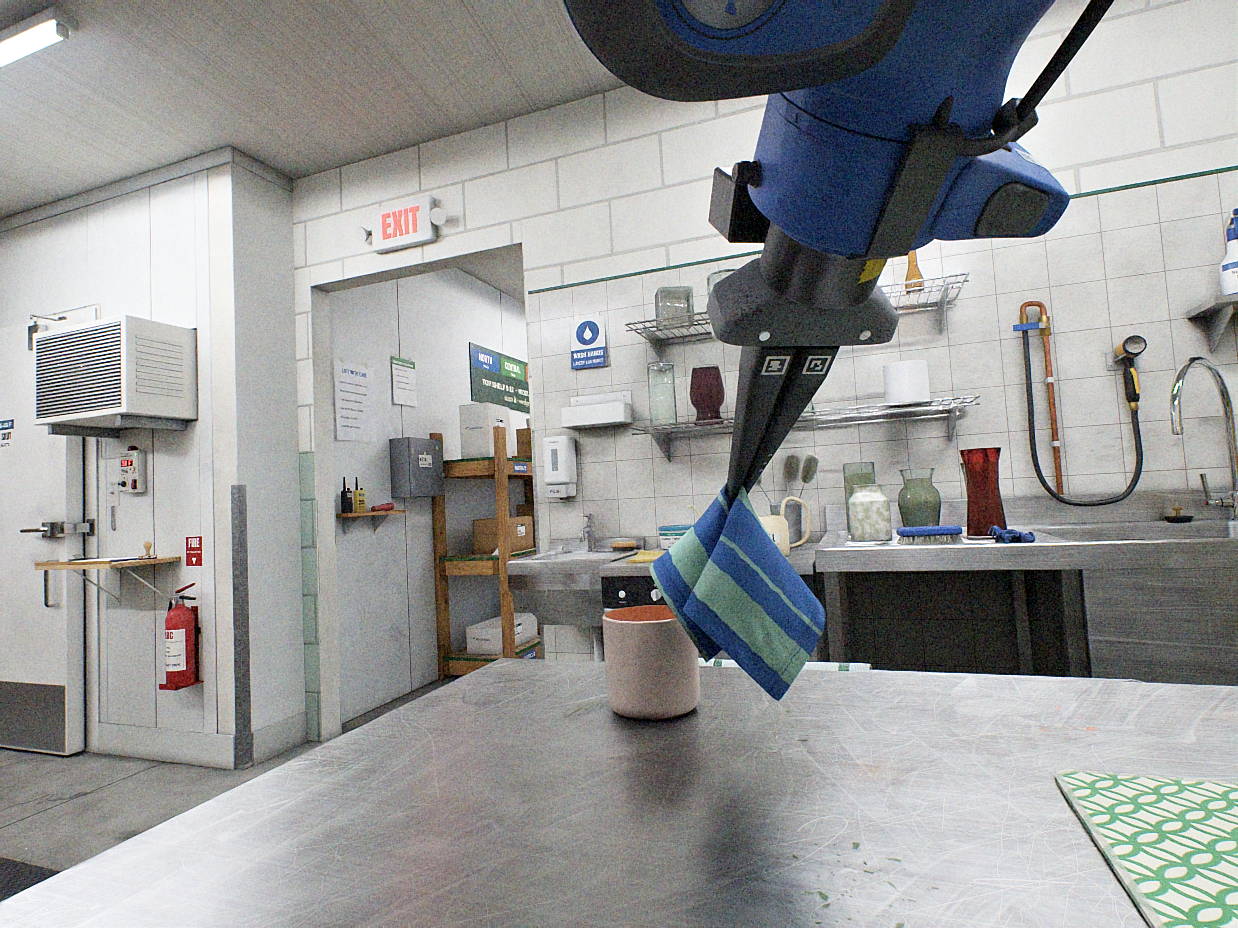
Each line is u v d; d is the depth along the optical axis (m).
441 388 4.278
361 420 3.557
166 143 2.862
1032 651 2.068
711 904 0.290
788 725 0.503
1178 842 0.312
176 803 2.469
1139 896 0.275
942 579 2.163
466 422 4.077
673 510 2.488
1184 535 1.839
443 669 4.018
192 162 2.979
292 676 3.023
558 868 0.325
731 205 0.351
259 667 2.865
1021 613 2.028
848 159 0.244
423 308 4.158
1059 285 2.079
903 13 0.198
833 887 0.298
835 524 2.272
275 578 2.975
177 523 2.949
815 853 0.326
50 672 3.061
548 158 2.738
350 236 3.087
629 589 1.892
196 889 0.324
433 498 4.084
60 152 2.886
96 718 3.068
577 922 0.283
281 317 3.111
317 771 0.463
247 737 2.784
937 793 0.381
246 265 2.950
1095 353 2.039
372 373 3.668
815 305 0.308
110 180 3.145
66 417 2.777
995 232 0.280
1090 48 2.080
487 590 4.622
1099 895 0.282
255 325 2.971
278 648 2.963
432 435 4.104
